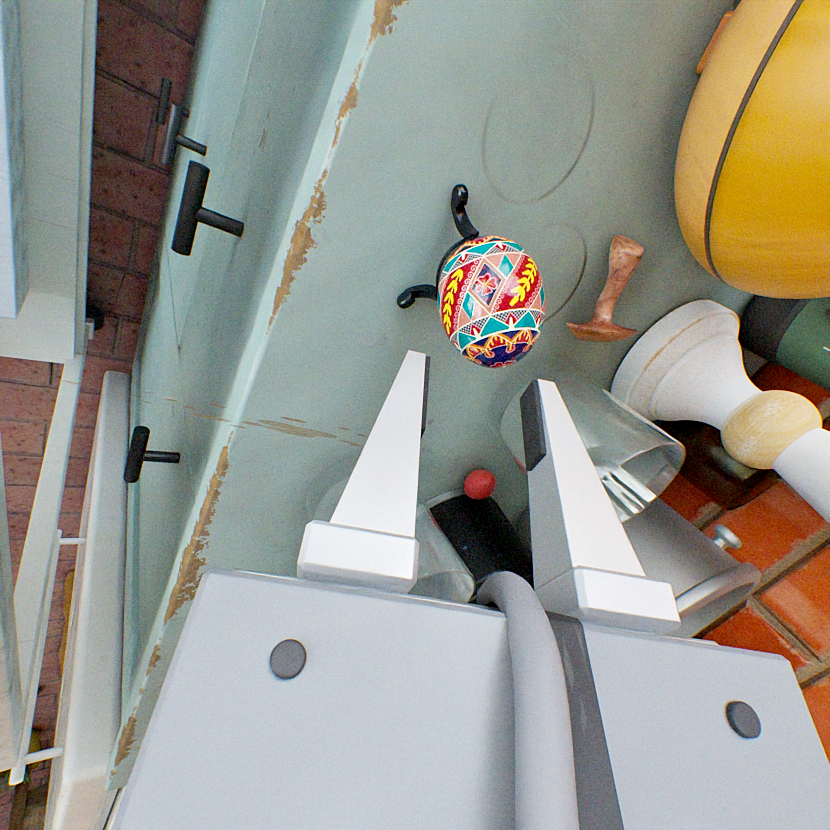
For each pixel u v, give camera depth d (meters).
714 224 0.191
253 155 0.298
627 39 0.175
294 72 0.244
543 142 0.189
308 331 0.202
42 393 0.997
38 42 0.526
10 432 1.024
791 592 0.389
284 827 0.063
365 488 0.112
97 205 0.822
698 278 0.292
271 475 0.251
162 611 0.309
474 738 0.074
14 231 0.559
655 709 0.083
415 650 0.080
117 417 0.876
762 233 0.179
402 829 0.066
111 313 0.950
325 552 0.097
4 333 0.704
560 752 0.065
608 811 0.069
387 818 0.066
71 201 0.633
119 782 0.441
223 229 0.291
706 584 0.298
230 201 0.340
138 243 0.885
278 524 0.282
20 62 0.523
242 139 0.331
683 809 0.075
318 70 0.213
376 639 0.080
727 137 0.169
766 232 0.178
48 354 0.749
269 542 0.290
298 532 0.295
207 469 0.251
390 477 0.116
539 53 0.166
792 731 0.086
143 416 0.739
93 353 0.987
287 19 0.268
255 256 0.265
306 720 0.071
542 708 0.069
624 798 0.074
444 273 0.177
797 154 0.155
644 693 0.084
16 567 1.278
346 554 0.097
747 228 0.181
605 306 0.249
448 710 0.076
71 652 0.635
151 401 0.672
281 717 0.070
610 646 0.088
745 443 0.272
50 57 0.538
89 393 1.040
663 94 0.197
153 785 0.063
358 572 0.096
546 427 0.142
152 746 0.065
